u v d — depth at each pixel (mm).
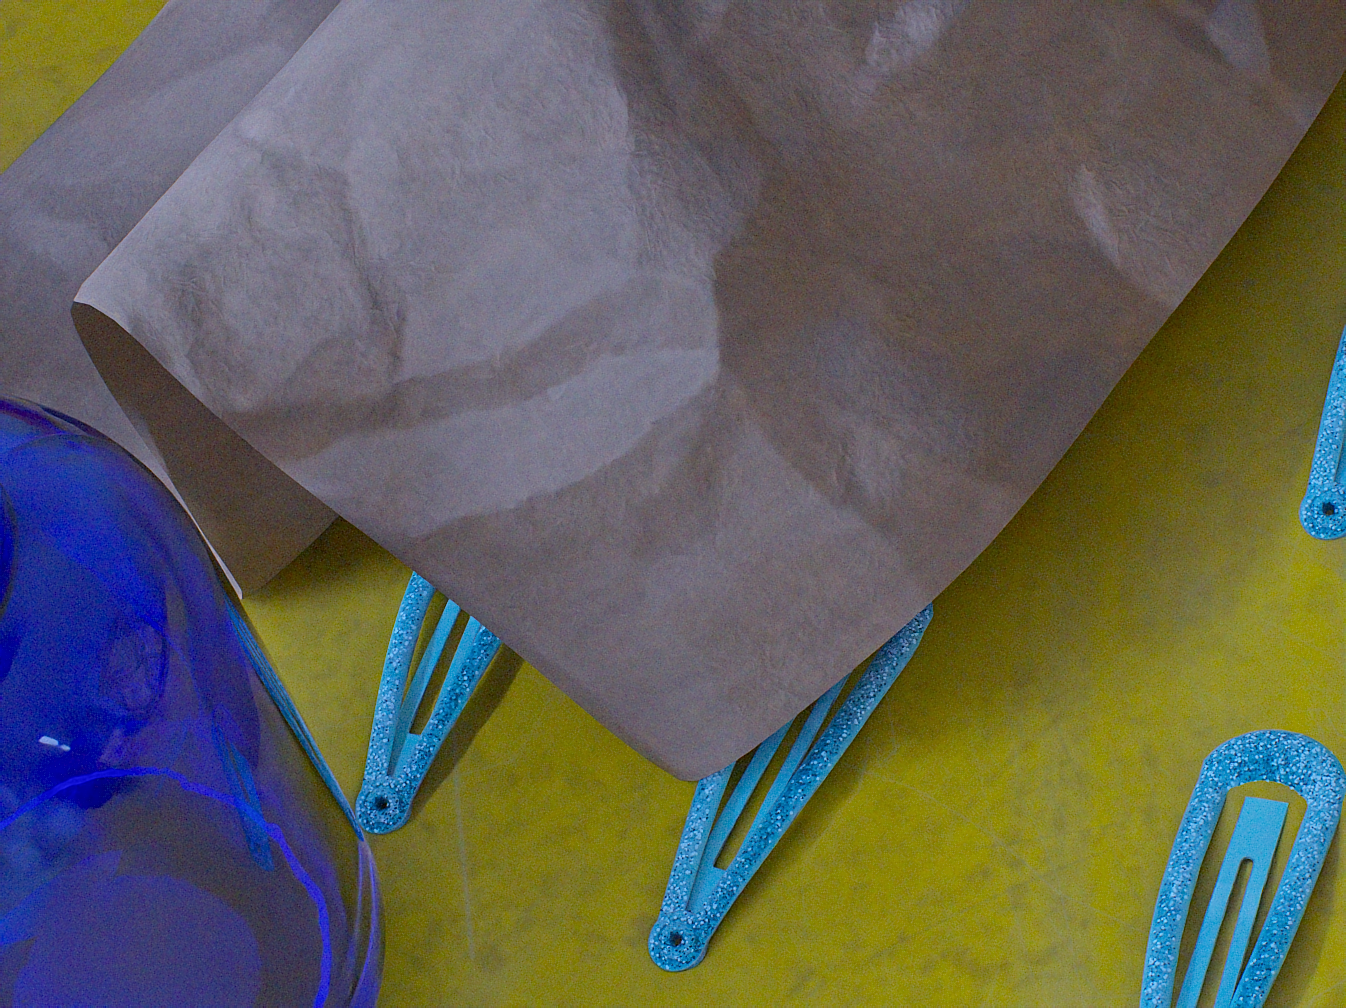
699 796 393
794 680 387
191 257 372
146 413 394
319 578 425
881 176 391
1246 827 379
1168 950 371
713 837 393
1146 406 411
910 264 387
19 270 446
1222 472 404
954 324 386
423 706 412
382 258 374
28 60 481
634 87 381
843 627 385
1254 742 384
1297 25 416
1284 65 413
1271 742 383
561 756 404
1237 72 409
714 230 379
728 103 386
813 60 393
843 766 395
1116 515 404
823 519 382
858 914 385
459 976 392
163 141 451
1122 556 401
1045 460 386
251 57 454
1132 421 410
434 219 375
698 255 378
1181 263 397
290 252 373
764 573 383
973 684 396
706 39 389
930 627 402
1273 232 419
